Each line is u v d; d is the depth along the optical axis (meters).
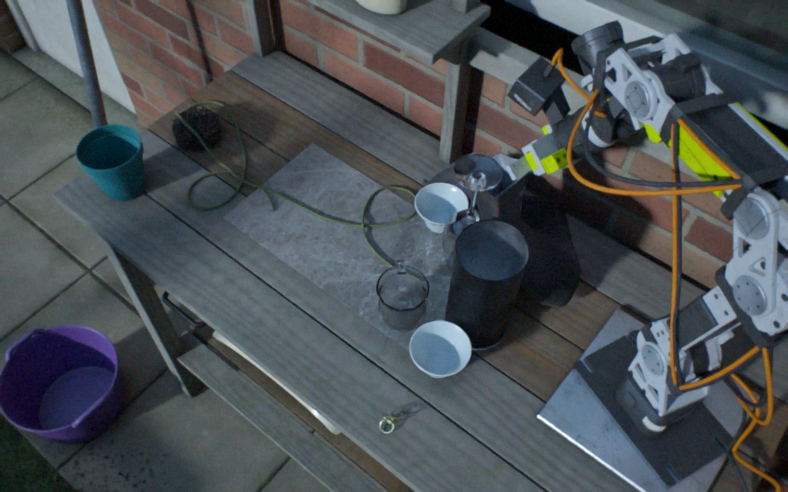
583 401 1.028
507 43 1.099
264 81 1.452
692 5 1.155
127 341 2.060
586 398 1.031
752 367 1.071
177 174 1.303
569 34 1.112
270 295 1.148
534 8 1.130
